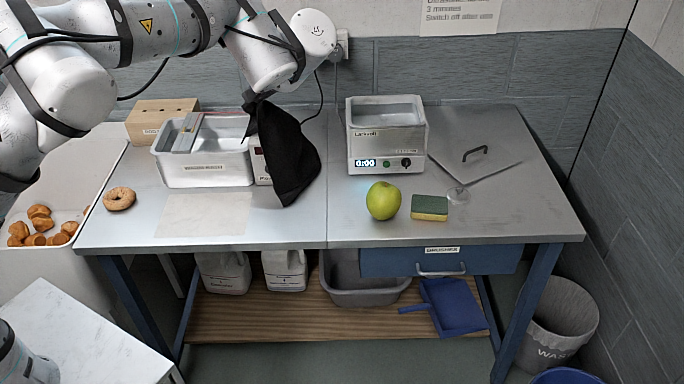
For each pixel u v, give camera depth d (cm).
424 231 118.4
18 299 108.7
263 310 186.9
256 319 183.9
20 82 54.6
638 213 143.1
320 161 141.5
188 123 133.5
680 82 123.8
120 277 131.1
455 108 161.2
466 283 193.3
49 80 54.1
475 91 160.6
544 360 169.6
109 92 59.8
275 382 180.9
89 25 63.3
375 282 194.9
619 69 150.6
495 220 120.5
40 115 54.6
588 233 173.6
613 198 156.1
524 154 140.7
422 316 182.4
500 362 165.3
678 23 123.9
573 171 182.6
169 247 118.4
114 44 65.0
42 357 95.3
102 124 164.8
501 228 118.3
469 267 127.1
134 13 66.2
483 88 159.9
